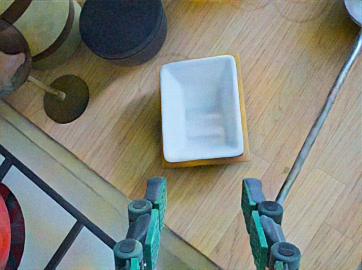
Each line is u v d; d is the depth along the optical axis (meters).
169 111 0.420
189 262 0.440
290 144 0.423
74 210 0.468
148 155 0.462
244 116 0.405
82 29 0.443
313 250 0.394
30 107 0.518
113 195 0.481
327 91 0.425
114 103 0.488
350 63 0.372
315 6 0.449
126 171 0.464
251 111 0.442
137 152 0.466
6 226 0.468
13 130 0.553
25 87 0.527
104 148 0.478
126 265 0.190
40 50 0.470
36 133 0.528
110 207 0.491
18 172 0.536
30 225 0.514
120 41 0.427
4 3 0.380
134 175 0.461
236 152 0.387
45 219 0.510
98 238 0.486
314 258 0.393
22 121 0.538
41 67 0.512
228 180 0.432
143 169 0.459
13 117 0.543
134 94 0.483
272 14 0.460
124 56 0.425
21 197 0.526
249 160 0.395
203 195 0.435
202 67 0.423
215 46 0.470
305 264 0.394
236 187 0.428
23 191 0.528
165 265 0.458
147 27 0.422
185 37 0.483
